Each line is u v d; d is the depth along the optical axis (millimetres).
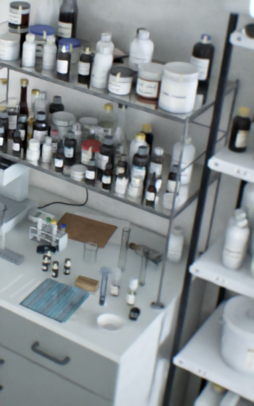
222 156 2691
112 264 3240
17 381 3135
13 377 3141
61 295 3049
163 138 3293
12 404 3198
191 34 3071
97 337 2856
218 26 2999
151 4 3123
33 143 3126
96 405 2936
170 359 3066
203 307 3462
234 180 3176
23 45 3003
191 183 3058
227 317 2946
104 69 2843
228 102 3079
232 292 3355
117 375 2835
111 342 2837
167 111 2737
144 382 3106
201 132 3187
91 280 3085
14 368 3120
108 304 3019
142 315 2973
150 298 3062
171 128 3257
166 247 2903
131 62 2918
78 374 2935
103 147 3036
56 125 3260
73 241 3368
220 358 3046
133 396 3049
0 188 3536
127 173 3101
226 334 2972
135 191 2938
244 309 2994
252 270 2794
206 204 3283
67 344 2915
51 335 2945
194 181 3072
